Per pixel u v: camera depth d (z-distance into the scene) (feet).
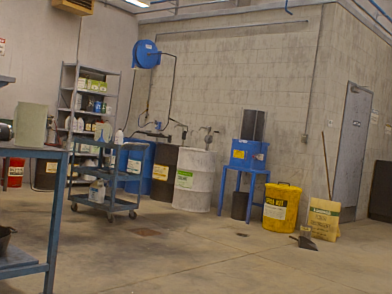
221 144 20.999
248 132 18.356
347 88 19.334
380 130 23.706
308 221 17.049
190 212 19.016
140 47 23.031
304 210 17.892
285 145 18.642
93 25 23.190
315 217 16.799
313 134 17.796
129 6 24.878
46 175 20.020
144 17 25.839
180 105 22.994
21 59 20.396
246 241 14.896
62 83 22.206
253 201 19.594
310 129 17.897
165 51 23.984
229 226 17.061
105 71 22.313
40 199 17.708
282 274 11.629
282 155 18.716
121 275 9.993
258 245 14.539
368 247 16.409
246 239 15.196
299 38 18.453
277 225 17.000
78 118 23.202
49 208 16.212
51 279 8.364
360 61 20.202
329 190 17.515
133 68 23.153
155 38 24.320
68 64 21.592
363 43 20.207
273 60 19.266
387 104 24.071
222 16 21.368
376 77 22.149
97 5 23.225
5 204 15.949
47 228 13.316
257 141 18.428
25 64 20.575
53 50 21.591
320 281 11.433
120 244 12.560
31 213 15.039
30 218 14.308
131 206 15.815
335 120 18.839
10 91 20.185
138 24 25.554
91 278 9.565
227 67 20.994
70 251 11.310
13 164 19.493
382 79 22.899
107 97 24.494
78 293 8.653
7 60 19.896
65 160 8.270
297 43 18.505
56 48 21.703
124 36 24.874
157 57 24.064
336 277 11.979
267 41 19.529
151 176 22.378
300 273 11.929
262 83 19.594
